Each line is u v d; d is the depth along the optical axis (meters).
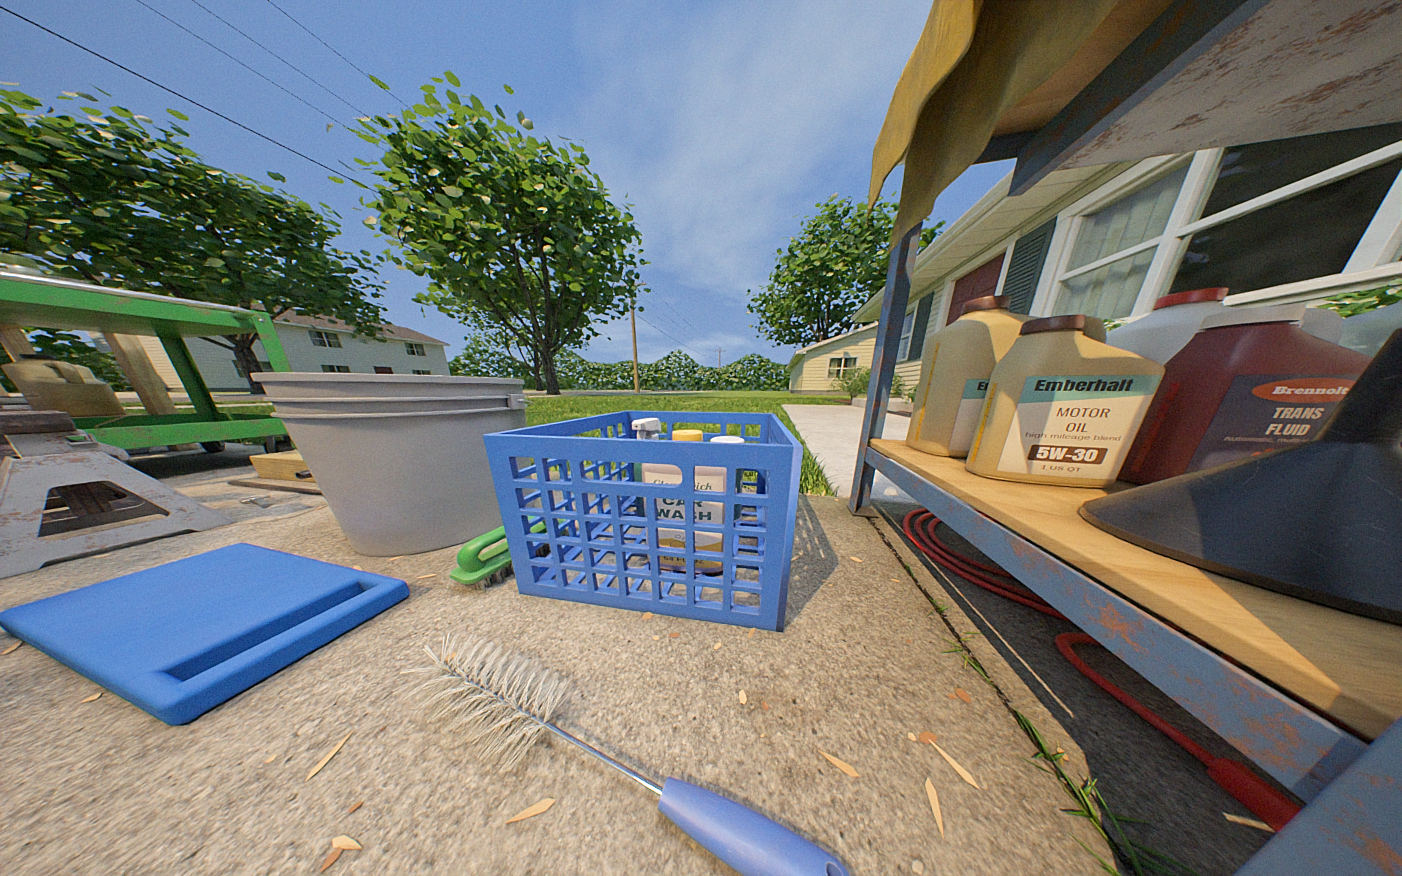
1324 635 0.108
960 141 0.242
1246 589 0.133
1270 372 0.220
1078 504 0.231
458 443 0.413
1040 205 2.271
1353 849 0.082
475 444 0.432
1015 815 0.163
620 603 0.314
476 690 0.210
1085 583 0.156
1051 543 0.180
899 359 4.829
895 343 0.492
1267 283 3.194
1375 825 0.079
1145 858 0.148
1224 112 0.279
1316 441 0.145
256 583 0.319
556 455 0.273
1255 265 3.283
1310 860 0.088
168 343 0.991
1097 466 0.259
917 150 0.330
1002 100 0.193
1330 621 0.115
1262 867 0.096
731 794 0.171
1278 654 0.100
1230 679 0.107
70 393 0.954
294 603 0.290
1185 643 0.118
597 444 0.262
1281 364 0.218
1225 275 3.500
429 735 0.200
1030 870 0.145
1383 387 0.131
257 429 0.849
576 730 0.203
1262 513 0.142
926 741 0.197
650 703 0.221
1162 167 1.613
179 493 0.475
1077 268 2.152
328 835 0.155
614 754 0.190
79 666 0.229
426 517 0.409
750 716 0.212
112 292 0.621
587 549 0.300
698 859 0.148
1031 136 0.385
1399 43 0.223
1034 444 0.269
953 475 0.308
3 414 0.373
